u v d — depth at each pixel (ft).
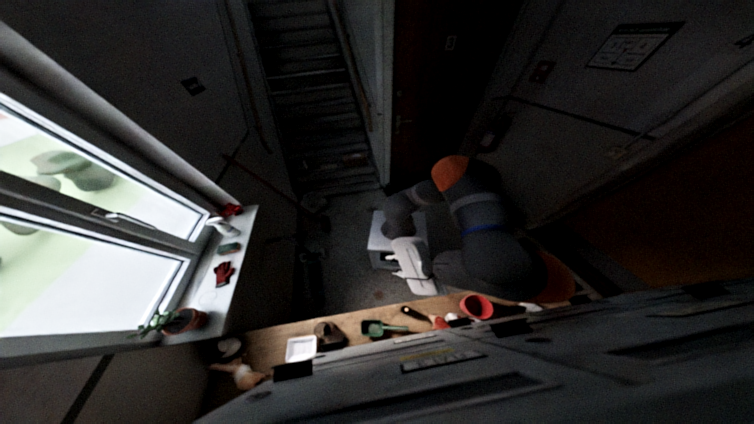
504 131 5.986
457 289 5.020
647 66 3.087
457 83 5.068
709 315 0.638
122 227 2.109
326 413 0.450
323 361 1.075
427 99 5.323
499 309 2.557
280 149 7.566
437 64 4.589
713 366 0.345
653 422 0.267
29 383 1.170
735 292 0.909
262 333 2.579
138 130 2.320
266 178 5.469
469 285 1.103
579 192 4.454
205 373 2.231
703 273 3.420
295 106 8.406
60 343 1.548
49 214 1.677
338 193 8.324
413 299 4.926
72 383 1.321
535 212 5.739
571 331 0.756
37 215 1.613
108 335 1.822
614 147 3.687
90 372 1.410
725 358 0.364
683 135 2.926
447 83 5.025
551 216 5.307
